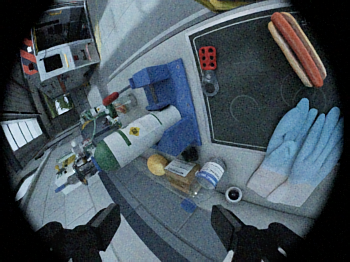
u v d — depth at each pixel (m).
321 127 0.117
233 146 0.294
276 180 0.225
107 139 0.238
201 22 0.196
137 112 0.564
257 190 0.282
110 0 1.373
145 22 1.244
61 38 3.333
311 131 0.133
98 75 3.280
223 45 0.196
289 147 0.171
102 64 2.716
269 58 0.151
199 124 0.342
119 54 1.976
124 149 0.241
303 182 0.168
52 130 6.522
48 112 6.460
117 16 1.491
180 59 0.271
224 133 0.297
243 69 0.195
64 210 0.493
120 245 0.314
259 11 0.118
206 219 0.359
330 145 0.109
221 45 0.198
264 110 0.201
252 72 0.186
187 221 0.376
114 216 0.073
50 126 6.384
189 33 0.226
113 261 0.251
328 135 0.110
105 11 1.612
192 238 0.307
